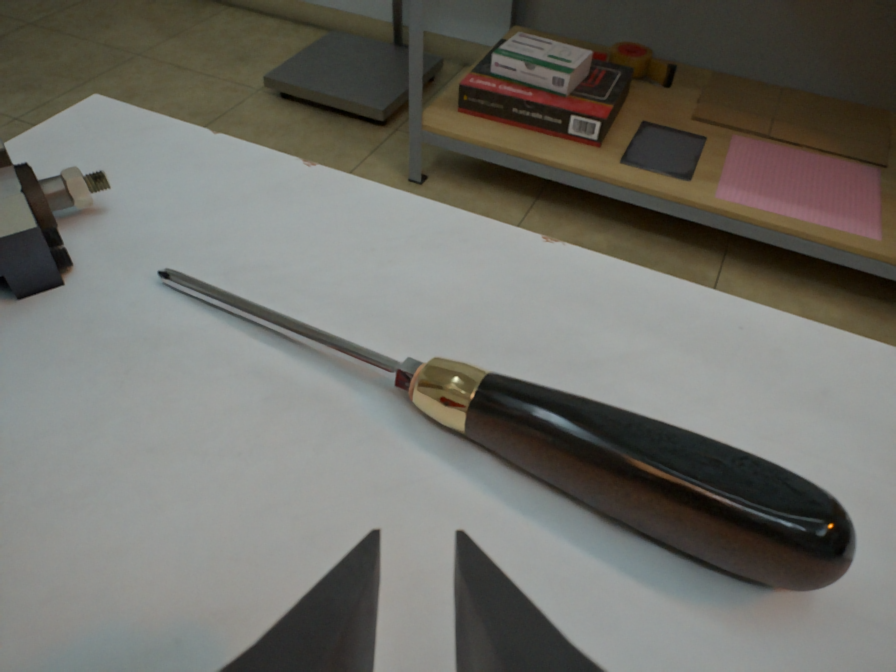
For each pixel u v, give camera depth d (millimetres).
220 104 1921
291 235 261
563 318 235
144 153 295
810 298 1455
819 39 1708
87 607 161
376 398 208
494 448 186
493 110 1582
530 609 93
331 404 206
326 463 191
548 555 175
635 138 1563
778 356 227
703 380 218
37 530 174
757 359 226
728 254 1547
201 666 153
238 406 204
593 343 228
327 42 2069
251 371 213
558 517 183
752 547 155
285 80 1891
